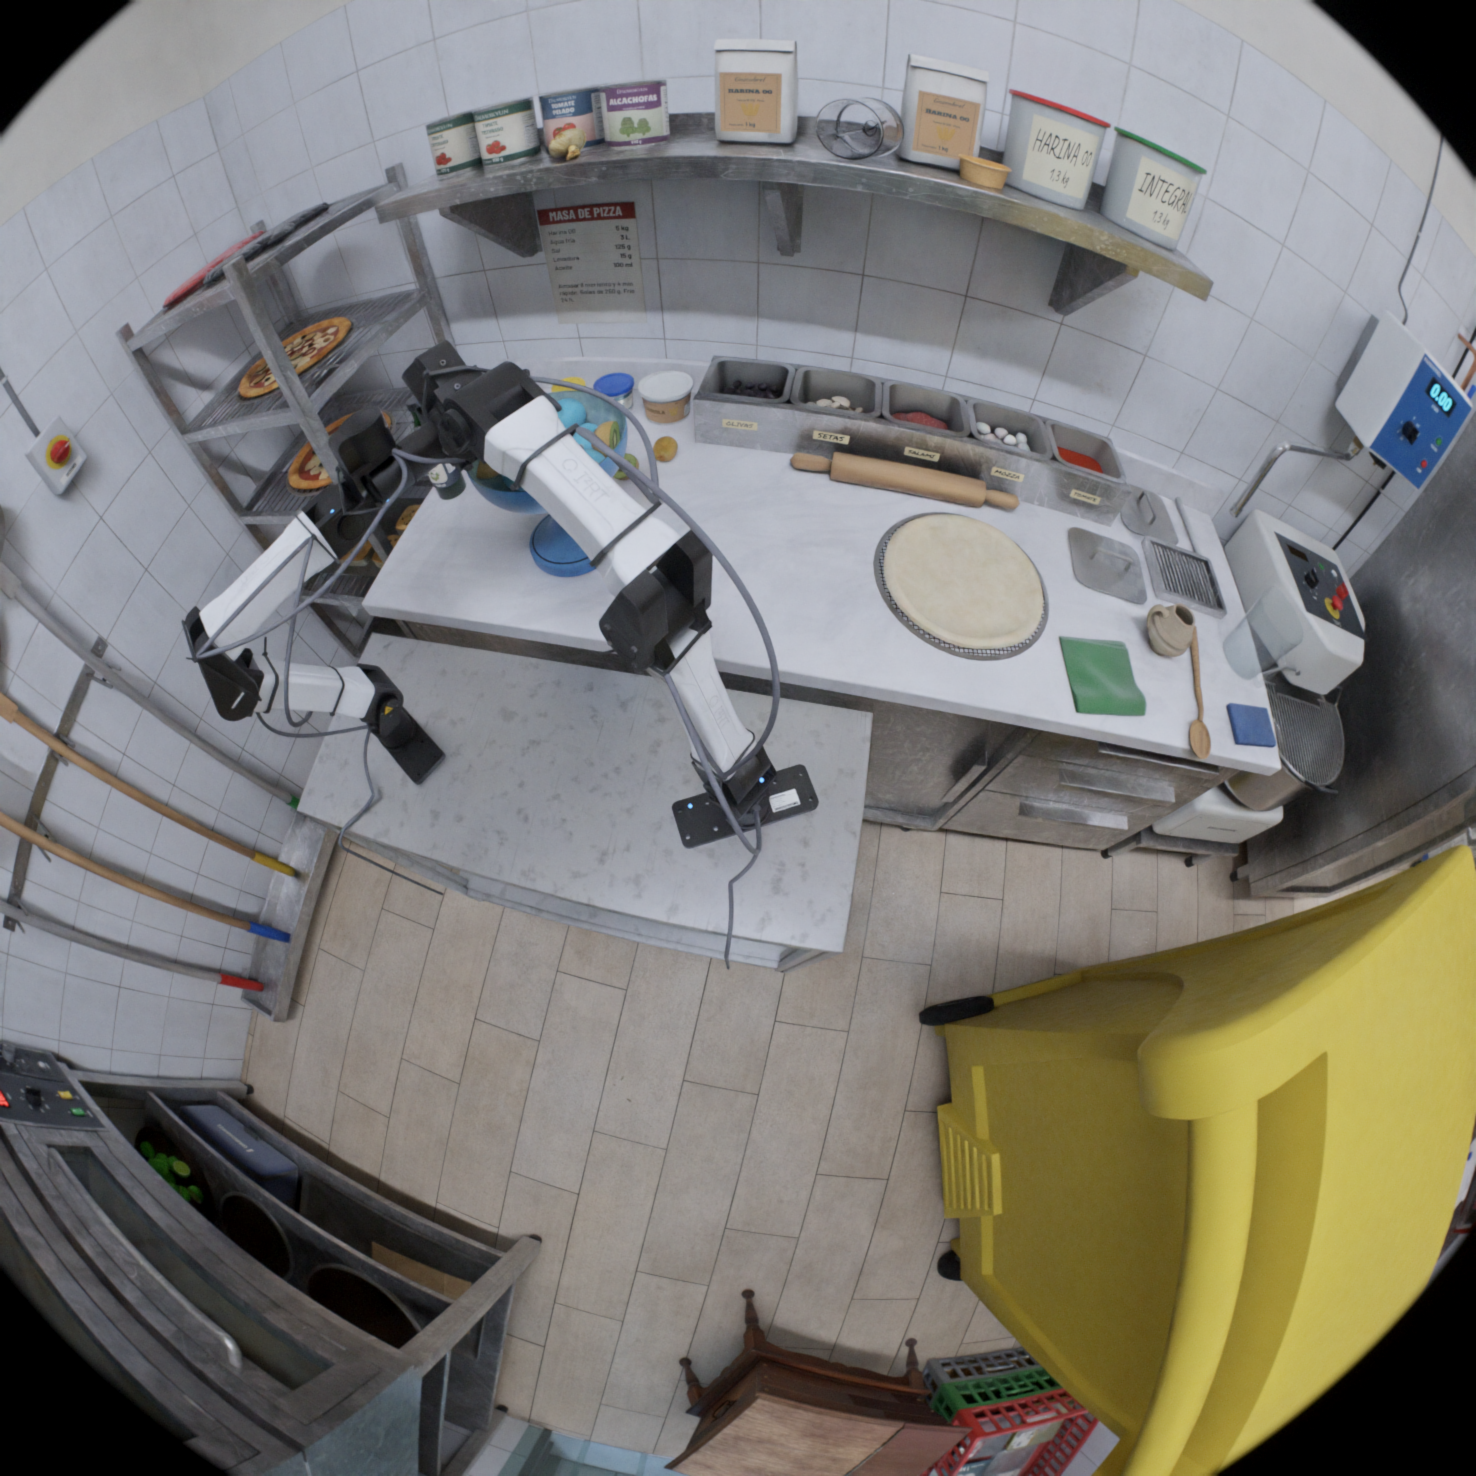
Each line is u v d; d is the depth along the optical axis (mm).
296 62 406
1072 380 971
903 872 1603
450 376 464
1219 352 751
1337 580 894
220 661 504
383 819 837
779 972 1487
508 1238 1095
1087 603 952
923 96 460
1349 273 402
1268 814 1115
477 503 1086
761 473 1097
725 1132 1280
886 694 891
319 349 911
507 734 904
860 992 1452
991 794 1246
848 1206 1158
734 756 689
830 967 1488
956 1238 1054
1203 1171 252
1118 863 1571
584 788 862
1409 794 718
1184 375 840
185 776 1136
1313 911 579
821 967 1489
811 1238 1114
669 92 623
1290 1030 255
